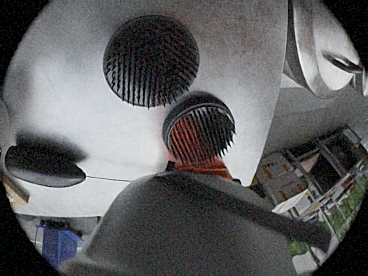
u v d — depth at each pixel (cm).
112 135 16.4
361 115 226.0
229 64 14.8
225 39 13.2
